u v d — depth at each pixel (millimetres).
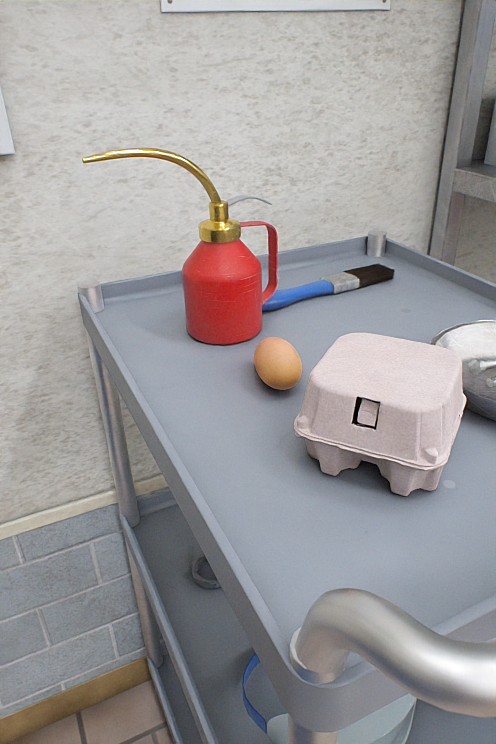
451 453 411
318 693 247
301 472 397
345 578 319
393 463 356
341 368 376
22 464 785
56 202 651
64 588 913
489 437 427
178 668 608
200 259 535
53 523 846
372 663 196
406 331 581
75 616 951
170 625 669
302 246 821
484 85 830
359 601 206
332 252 767
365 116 770
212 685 607
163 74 639
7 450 766
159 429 407
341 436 362
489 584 314
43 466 801
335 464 382
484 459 405
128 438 842
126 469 757
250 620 291
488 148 843
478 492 376
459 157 823
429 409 336
